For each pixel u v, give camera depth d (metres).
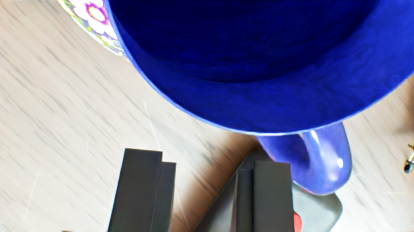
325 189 0.302
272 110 0.268
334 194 0.408
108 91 0.374
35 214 0.380
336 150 0.291
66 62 0.364
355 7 0.302
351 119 0.413
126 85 0.375
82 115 0.373
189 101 0.255
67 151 0.376
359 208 0.429
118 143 0.382
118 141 0.382
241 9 0.336
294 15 0.323
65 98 0.369
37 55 0.360
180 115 0.387
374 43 0.279
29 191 0.376
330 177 0.296
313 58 0.291
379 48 0.277
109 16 0.234
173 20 0.335
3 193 0.373
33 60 0.360
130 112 0.379
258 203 0.138
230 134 0.397
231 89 0.274
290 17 0.323
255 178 0.144
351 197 0.426
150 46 0.317
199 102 0.259
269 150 0.335
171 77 0.261
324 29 0.307
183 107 0.248
